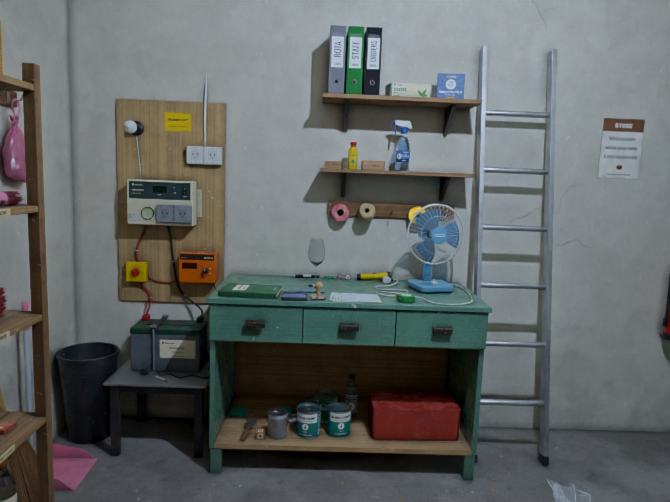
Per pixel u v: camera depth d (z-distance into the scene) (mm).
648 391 2957
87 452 2480
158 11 2642
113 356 2610
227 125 2723
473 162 2769
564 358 2923
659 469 2590
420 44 2685
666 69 2722
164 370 2613
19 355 2318
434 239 2519
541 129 2752
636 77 2725
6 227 2188
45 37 2436
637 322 2902
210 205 2764
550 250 2609
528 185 2791
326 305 2272
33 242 1673
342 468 2488
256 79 2694
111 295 2832
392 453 2641
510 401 2596
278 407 2739
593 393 2954
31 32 2320
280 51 2678
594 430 2976
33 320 1655
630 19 2686
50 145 2515
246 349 2873
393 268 2838
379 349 2886
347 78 2492
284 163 2754
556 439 2853
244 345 2870
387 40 2679
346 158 2755
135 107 2691
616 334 2909
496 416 2962
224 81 2693
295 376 2898
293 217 2792
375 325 2297
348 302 2285
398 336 2305
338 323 2293
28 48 2302
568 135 2759
